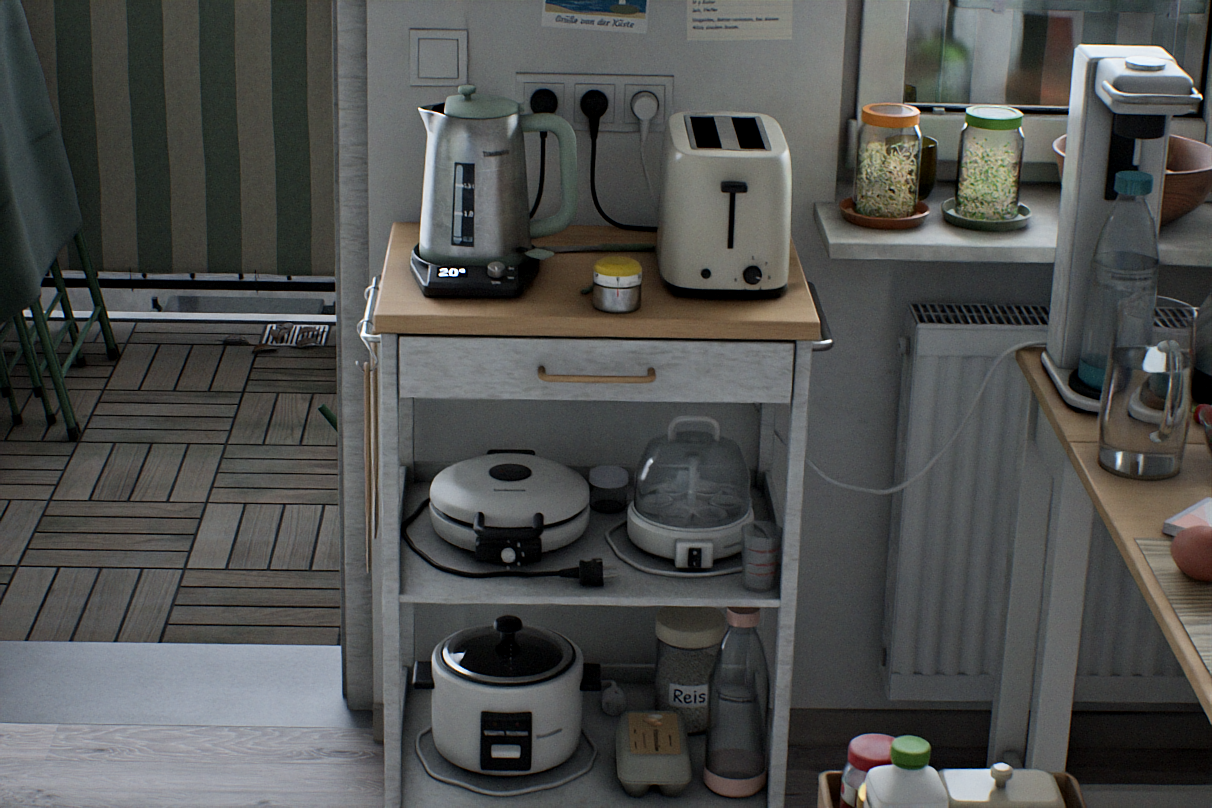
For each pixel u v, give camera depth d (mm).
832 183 3407
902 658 3540
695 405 3524
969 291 3470
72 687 3819
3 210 4602
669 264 3081
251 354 5317
